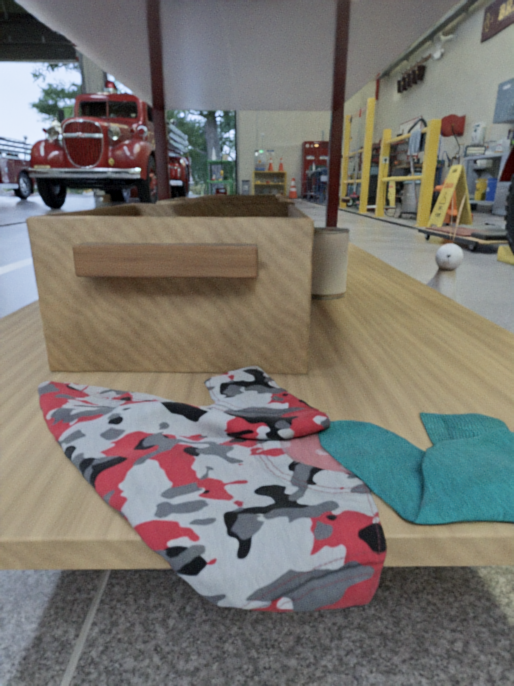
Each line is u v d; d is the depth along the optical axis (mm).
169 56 971
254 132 15881
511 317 1481
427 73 11291
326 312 676
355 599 237
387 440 330
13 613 447
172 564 231
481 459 290
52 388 377
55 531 245
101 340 443
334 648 415
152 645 417
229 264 391
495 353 512
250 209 718
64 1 684
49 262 419
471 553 248
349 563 235
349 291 813
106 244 394
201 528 238
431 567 504
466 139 9254
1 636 425
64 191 8600
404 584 482
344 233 724
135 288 425
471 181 8991
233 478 277
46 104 32248
